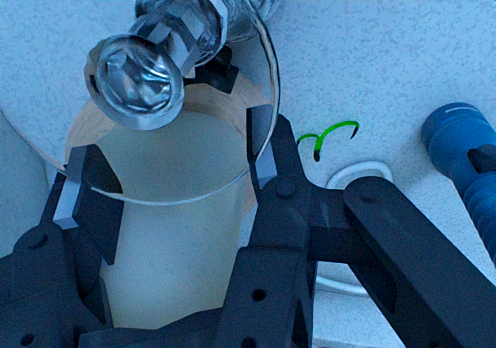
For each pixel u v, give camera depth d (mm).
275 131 121
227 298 73
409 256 79
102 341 79
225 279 182
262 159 107
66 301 83
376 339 341
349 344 336
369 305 368
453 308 70
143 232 156
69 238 103
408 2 221
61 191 118
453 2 220
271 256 78
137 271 142
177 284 149
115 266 140
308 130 273
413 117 262
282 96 260
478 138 227
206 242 174
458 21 226
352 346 337
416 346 84
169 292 144
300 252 79
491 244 183
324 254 101
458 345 67
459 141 230
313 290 101
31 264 94
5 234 275
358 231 90
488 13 222
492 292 71
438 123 247
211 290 165
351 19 229
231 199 212
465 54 236
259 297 76
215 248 179
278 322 68
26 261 95
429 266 77
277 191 95
